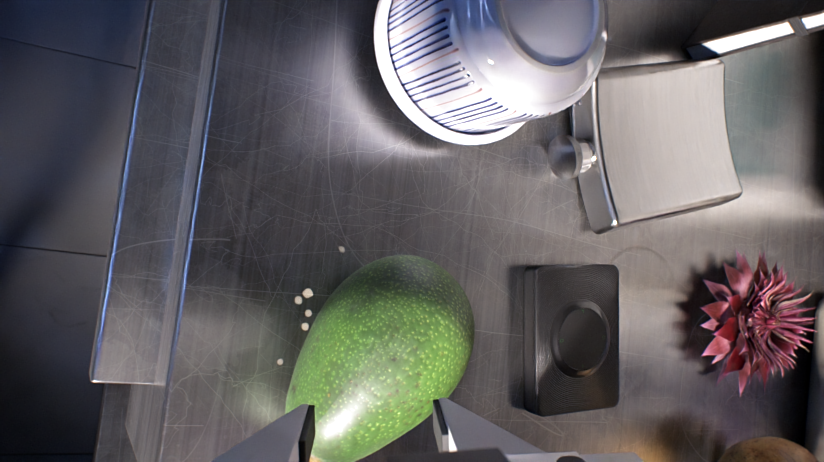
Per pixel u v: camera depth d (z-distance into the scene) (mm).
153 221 353
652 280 438
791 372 496
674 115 418
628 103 399
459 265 375
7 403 1053
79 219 1103
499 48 282
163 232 355
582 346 393
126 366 345
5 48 1064
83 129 1109
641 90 403
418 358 286
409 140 364
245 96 326
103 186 1120
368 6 355
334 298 306
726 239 470
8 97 1064
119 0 1138
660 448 438
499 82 290
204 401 314
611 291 406
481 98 297
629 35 435
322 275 340
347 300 298
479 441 187
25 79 1075
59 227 1090
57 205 1090
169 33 359
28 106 1076
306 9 340
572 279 393
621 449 423
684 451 447
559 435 402
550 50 293
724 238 469
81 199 1105
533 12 290
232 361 320
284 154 333
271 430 202
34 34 1082
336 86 346
